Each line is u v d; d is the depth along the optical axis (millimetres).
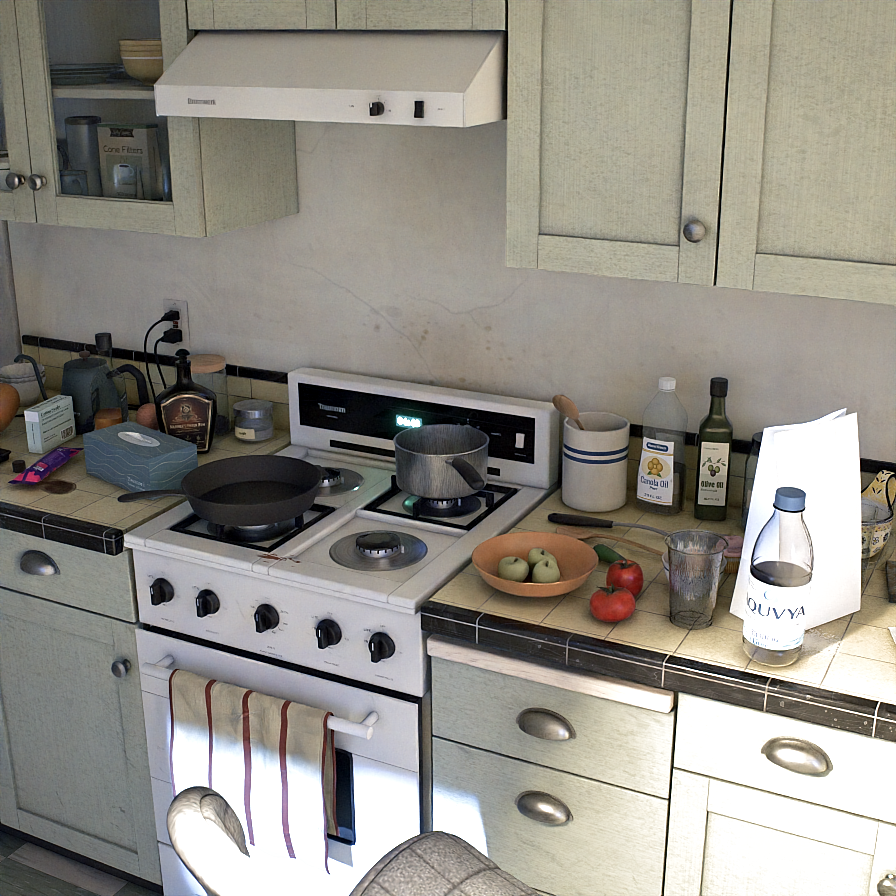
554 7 1961
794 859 1900
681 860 1987
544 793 2069
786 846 1900
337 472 2578
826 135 1832
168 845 2533
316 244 2694
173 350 2966
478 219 2500
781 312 2277
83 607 2456
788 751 1820
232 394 2906
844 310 2224
